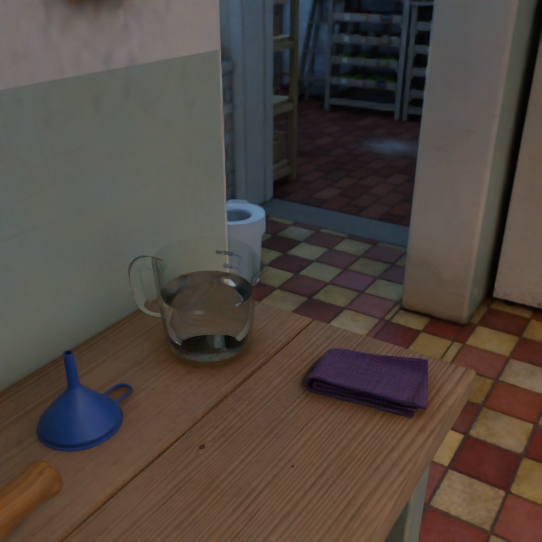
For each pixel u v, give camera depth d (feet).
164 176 2.369
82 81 1.941
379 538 1.505
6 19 1.683
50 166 1.921
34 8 1.744
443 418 1.836
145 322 2.330
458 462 5.564
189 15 2.267
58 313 2.097
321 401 1.910
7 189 1.815
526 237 7.488
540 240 7.411
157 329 2.286
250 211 8.414
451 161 6.875
